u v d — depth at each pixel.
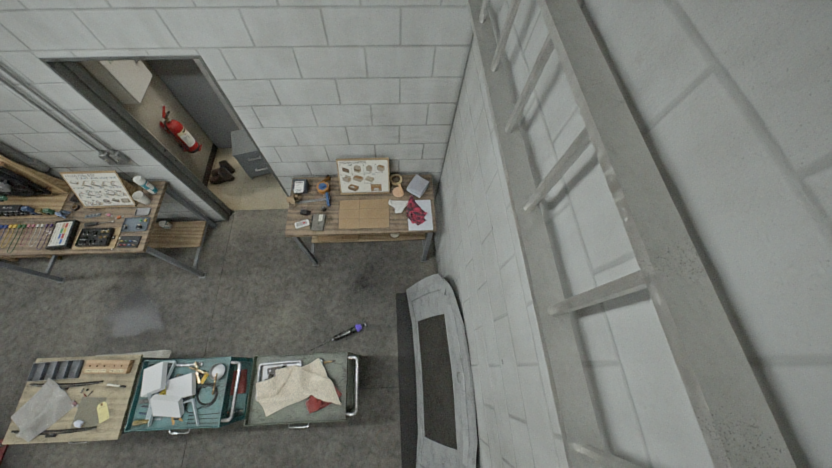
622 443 0.639
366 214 2.591
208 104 3.301
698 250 0.468
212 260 3.312
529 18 0.996
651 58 0.540
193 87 3.096
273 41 1.620
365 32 1.598
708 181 0.449
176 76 2.972
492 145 1.405
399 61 1.761
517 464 1.214
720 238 0.435
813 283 0.338
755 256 0.393
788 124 0.355
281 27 1.555
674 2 0.495
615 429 0.659
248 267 3.288
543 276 0.788
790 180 0.357
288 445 2.630
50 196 2.591
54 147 2.273
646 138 0.557
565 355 0.709
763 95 0.378
